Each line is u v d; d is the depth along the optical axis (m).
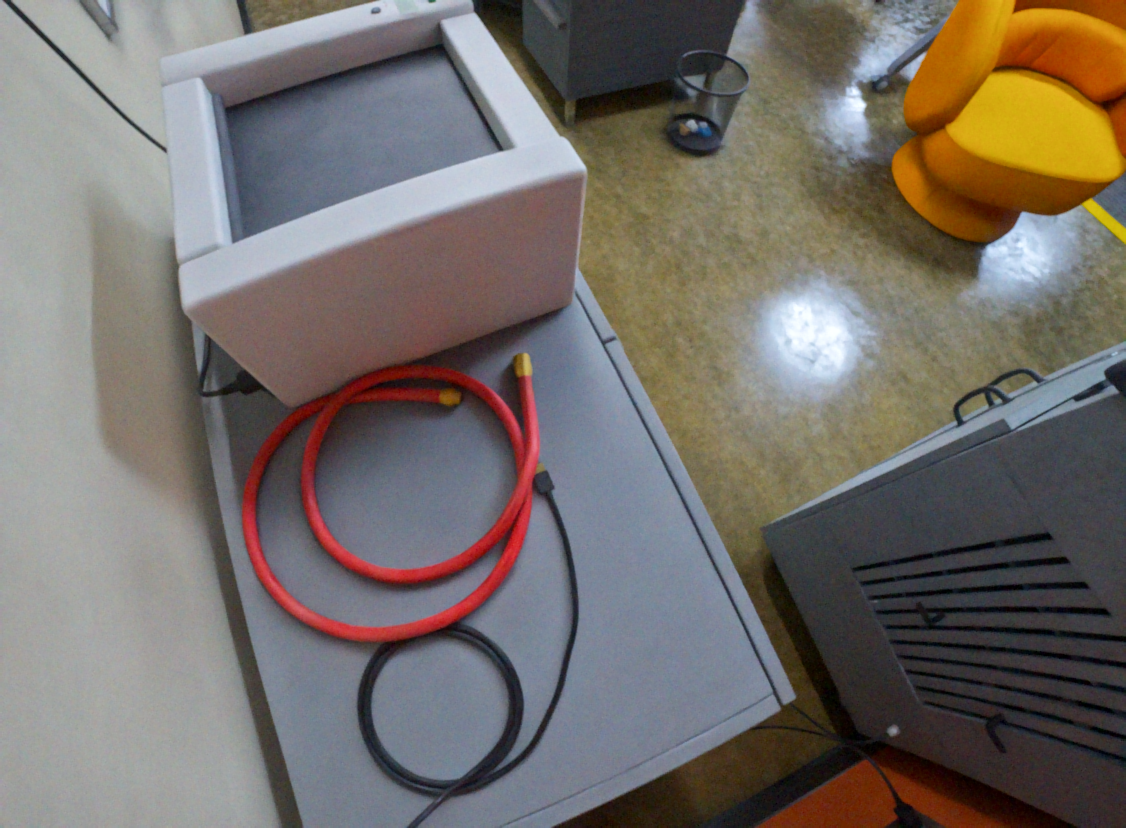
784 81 2.034
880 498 0.758
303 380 0.527
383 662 0.478
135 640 0.367
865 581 0.906
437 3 0.523
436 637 0.494
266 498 0.538
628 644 0.497
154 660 0.377
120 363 0.479
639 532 0.537
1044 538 0.559
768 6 2.261
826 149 1.881
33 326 0.379
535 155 0.431
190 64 0.481
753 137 1.882
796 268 1.651
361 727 0.454
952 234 1.738
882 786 0.926
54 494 0.343
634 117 1.894
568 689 0.480
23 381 0.352
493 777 0.443
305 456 0.539
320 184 0.471
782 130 1.908
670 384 1.482
